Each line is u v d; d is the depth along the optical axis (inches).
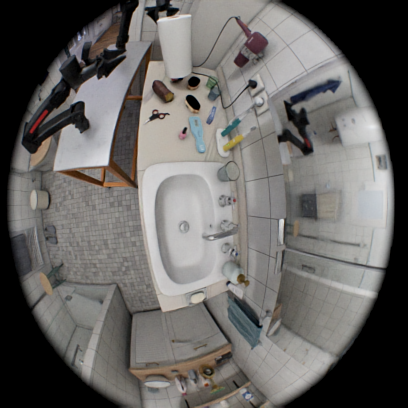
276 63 8.84
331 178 4.77
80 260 34.31
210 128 22.18
